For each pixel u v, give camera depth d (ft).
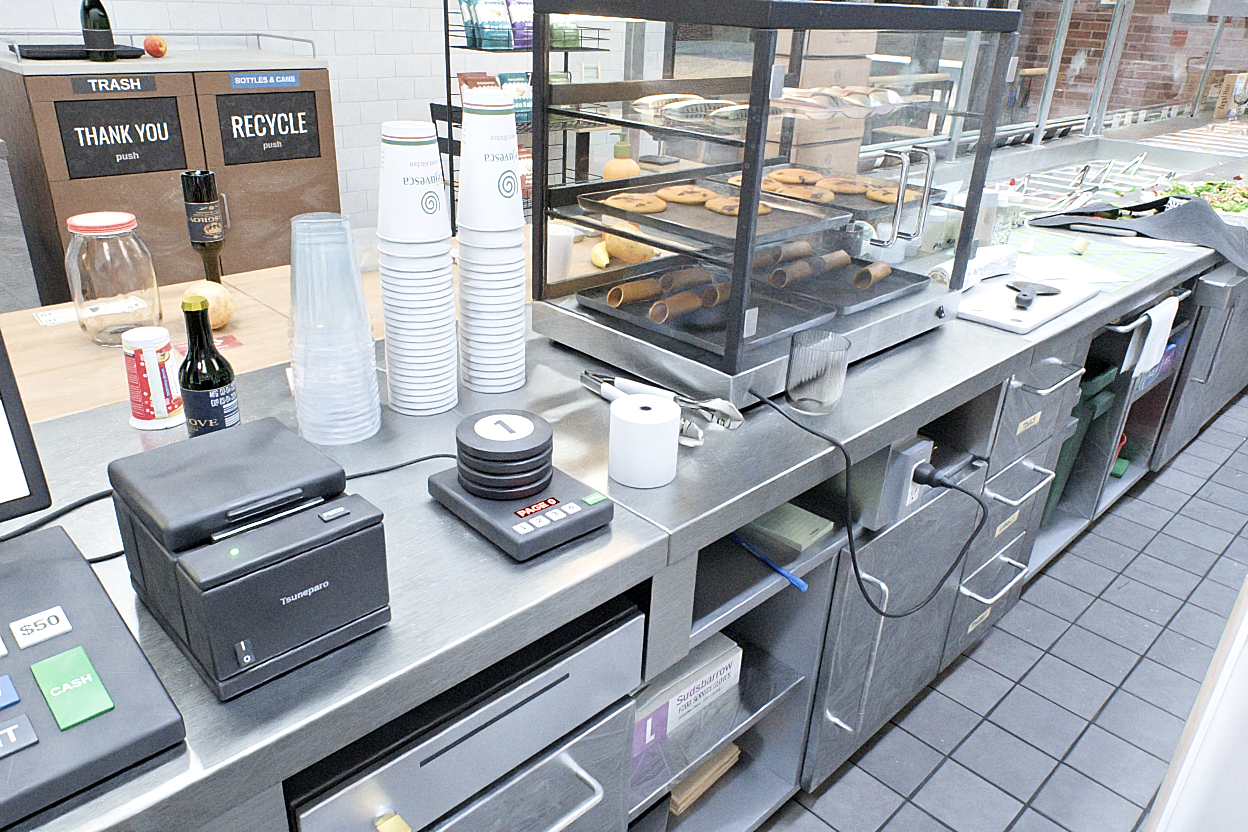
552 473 3.133
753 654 4.905
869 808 5.455
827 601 4.548
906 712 6.208
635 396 3.401
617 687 3.303
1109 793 5.634
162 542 2.212
